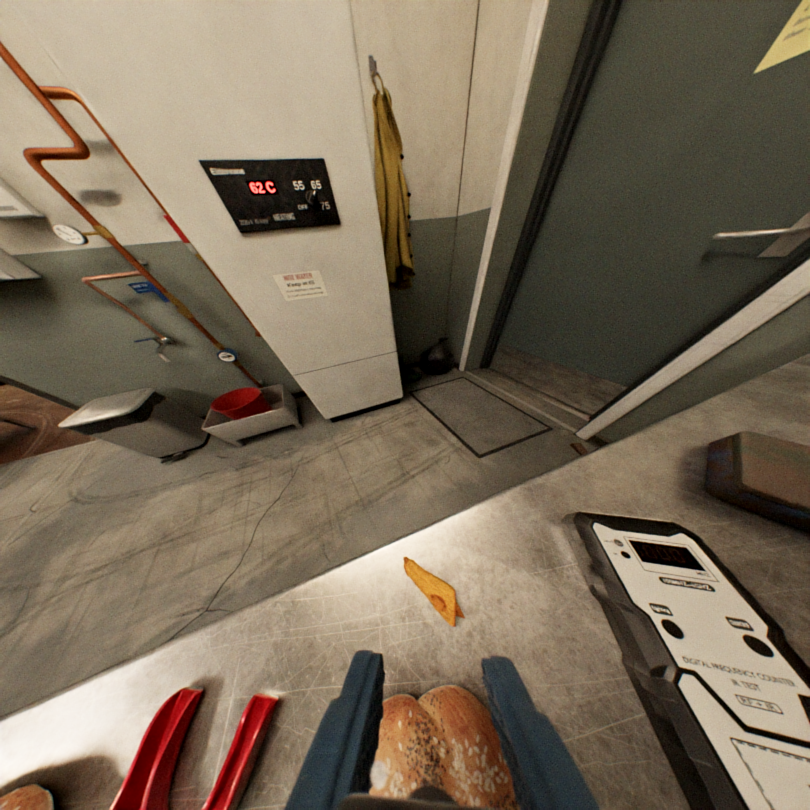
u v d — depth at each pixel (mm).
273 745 102
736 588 116
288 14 386
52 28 332
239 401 1354
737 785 76
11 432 1742
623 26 615
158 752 102
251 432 1248
